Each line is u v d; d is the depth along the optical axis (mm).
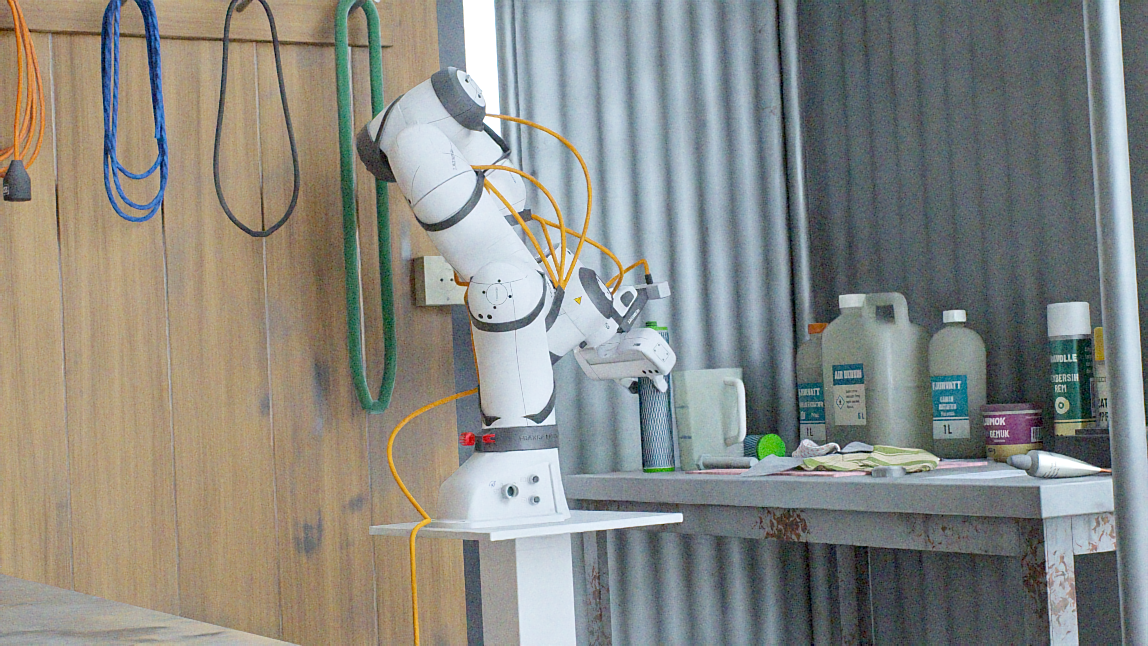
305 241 3323
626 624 3633
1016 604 3365
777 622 3790
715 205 3784
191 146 3236
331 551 3313
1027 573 2405
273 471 3281
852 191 3737
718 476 3049
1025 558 2408
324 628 3298
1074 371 3020
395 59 3424
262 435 3266
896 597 3659
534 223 3588
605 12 3691
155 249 3196
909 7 3586
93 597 2056
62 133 3134
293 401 3296
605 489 3276
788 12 3845
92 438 3128
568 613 2901
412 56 3440
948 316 3265
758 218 3823
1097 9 2226
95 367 3137
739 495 2923
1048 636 2375
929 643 3568
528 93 3598
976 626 3463
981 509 2446
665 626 3678
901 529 2619
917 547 2590
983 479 2555
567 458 3591
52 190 3120
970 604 3479
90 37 3165
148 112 3204
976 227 3440
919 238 3575
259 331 3274
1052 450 3284
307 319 3316
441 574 3408
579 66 3654
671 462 3340
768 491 2856
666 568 3684
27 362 3085
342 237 3356
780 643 3789
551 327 3129
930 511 2534
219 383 3235
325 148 3351
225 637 1622
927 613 3571
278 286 3295
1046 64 3268
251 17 3275
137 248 3182
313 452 3307
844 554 3650
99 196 3156
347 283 3271
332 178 3354
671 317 3715
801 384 3580
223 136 3264
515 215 2972
